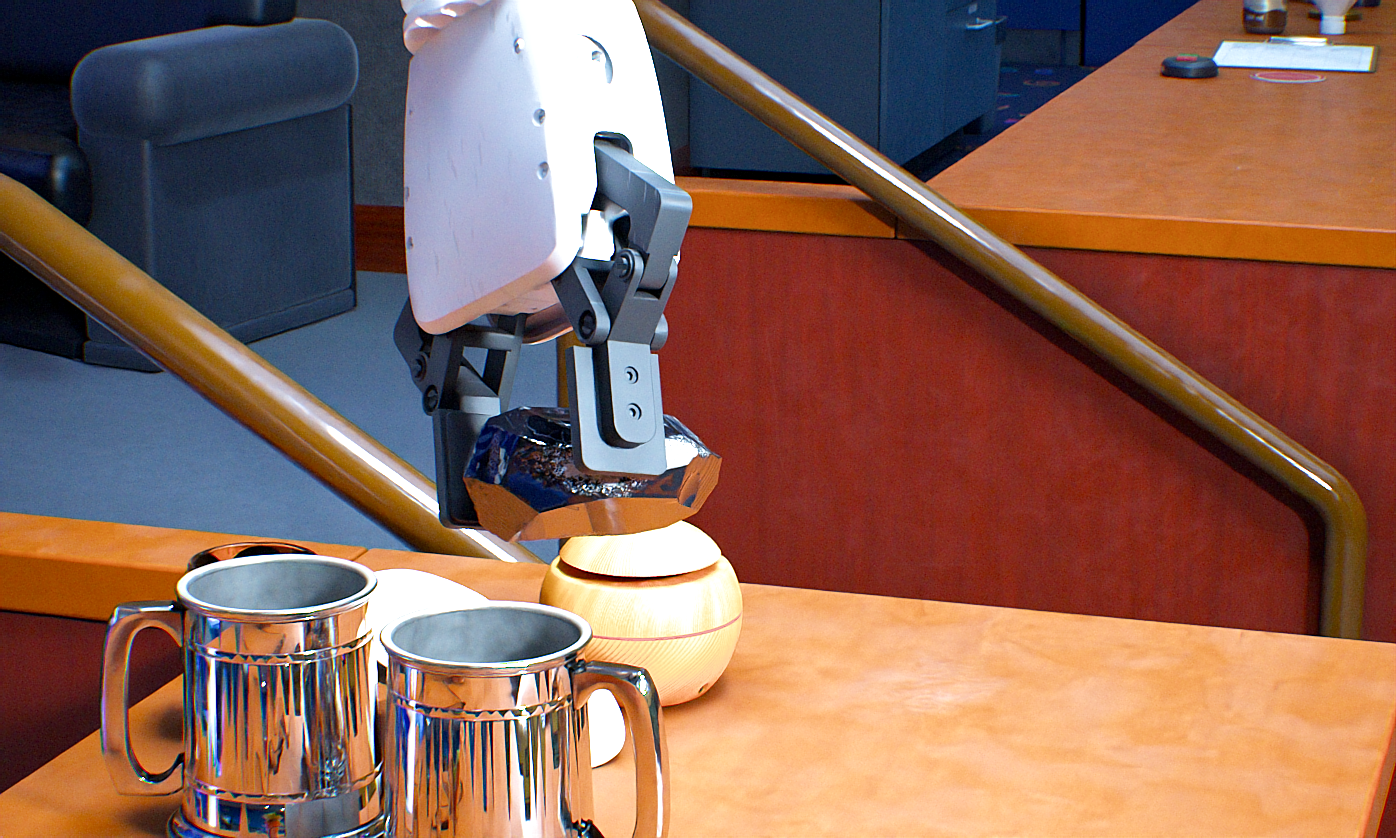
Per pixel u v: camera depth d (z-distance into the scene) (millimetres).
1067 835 1357
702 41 2985
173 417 5097
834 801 1398
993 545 3074
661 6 2997
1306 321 2921
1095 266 2973
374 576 1340
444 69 989
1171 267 2950
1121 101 3738
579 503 942
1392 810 3011
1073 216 2962
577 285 936
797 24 7003
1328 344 2920
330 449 1821
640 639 1494
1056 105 3699
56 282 1851
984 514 3070
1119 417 3002
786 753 1461
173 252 5401
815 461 3112
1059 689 1554
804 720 1508
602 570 1502
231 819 1314
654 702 1237
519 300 980
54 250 1846
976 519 3073
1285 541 2980
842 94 7010
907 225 3016
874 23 6946
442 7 975
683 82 7091
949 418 3057
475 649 1303
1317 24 4608
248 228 5594
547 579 1530
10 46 6033
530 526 965
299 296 5776
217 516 4494
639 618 1493
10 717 1833
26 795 1400
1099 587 3050
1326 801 1397
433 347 1004
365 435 1834
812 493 3121
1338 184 3126
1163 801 1398
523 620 1297
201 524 4451
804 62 7020
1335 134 3475
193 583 1339
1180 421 2984
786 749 1467
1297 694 1546
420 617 1285
